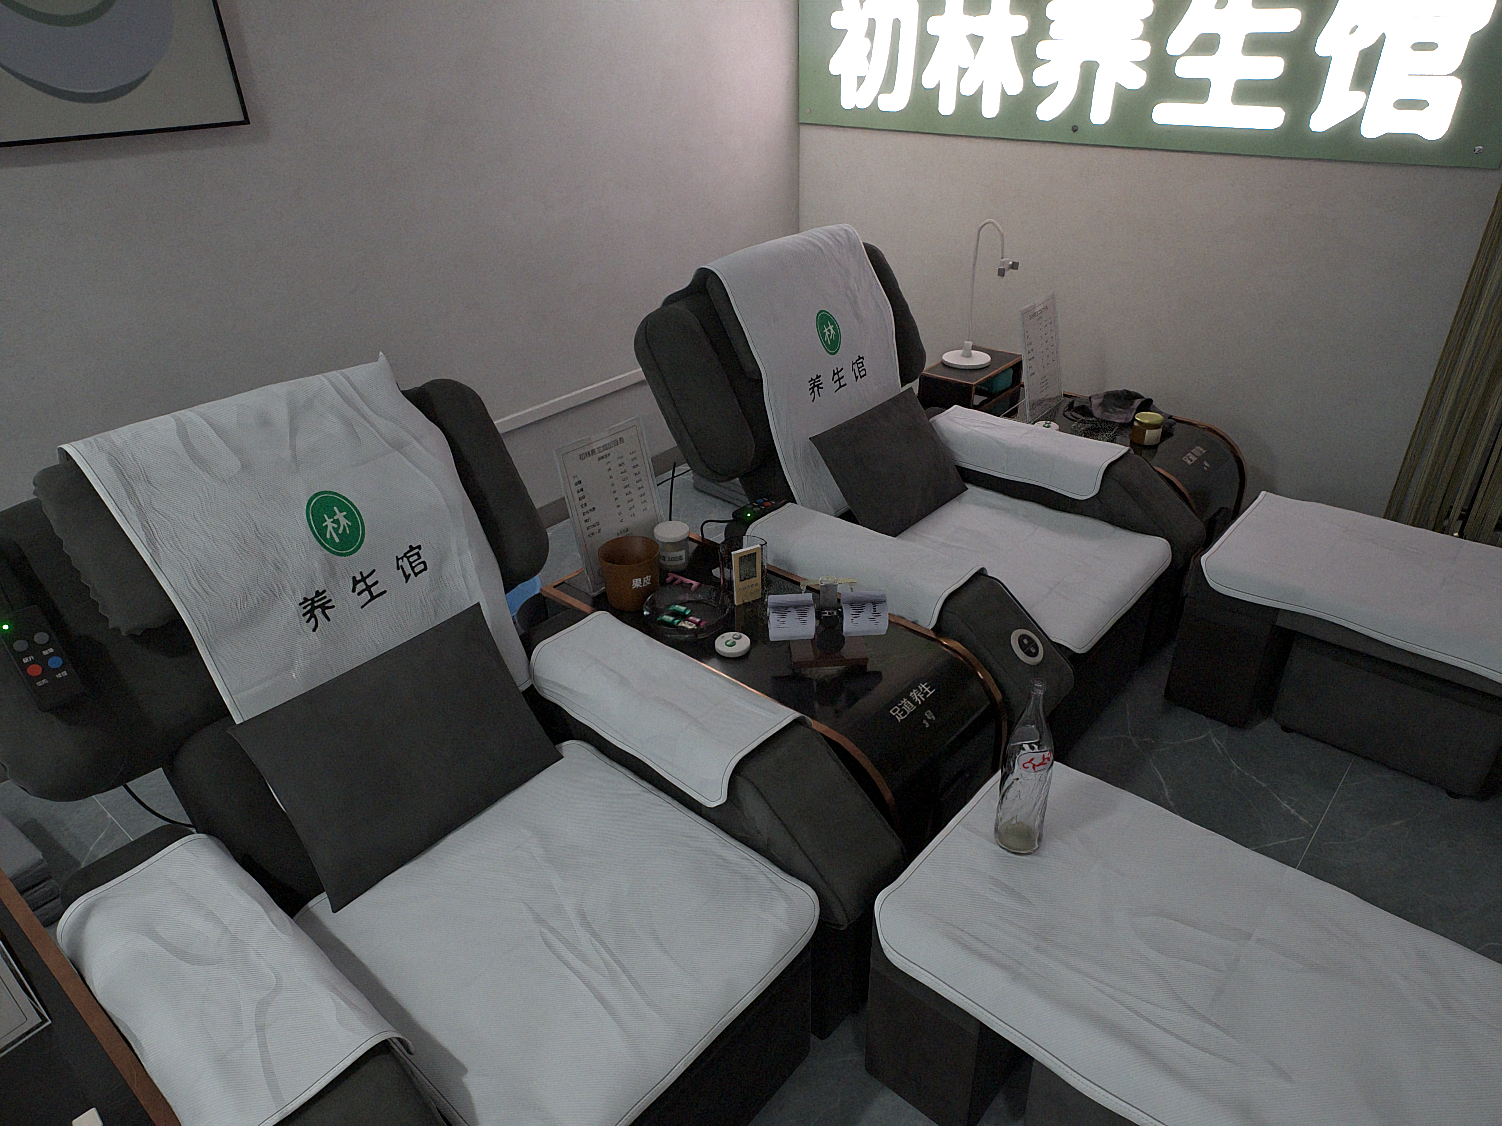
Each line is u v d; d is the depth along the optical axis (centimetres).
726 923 138.7
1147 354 310.2
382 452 158.7
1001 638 185.9
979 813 154.4
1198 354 300.4
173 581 137.5
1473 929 184.9
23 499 213.5
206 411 145.3
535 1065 121.5
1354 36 245.8
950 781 172.5
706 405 211.5
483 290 281.3
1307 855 200.1
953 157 326.3
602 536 200.5
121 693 137.9
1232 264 284.8
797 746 153.3
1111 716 237.9
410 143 252.4
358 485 155.1
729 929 137.8
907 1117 156.0
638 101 302.0
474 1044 123.9
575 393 316.4
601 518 199.7
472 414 174.5
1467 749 205.1
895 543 205.0
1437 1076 117.3
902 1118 155.9
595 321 315.6
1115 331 313.9
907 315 259.4
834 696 170.8
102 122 201.0
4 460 208.9
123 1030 119.1
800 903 141.6
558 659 172.6
